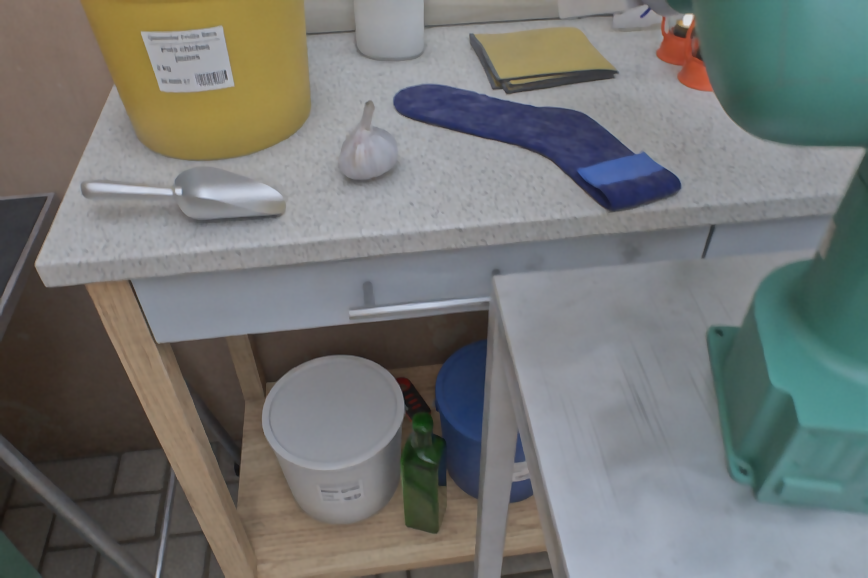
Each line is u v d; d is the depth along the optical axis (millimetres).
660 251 708
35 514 1379
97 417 1407
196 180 641
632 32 919
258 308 687
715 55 283
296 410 1085
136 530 1355
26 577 758
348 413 1080
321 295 686
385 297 700
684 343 494
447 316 1342
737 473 411
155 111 664
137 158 705
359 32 853
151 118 674
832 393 366
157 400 758
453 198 649
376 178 674
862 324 359
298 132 738
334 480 1035
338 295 689
